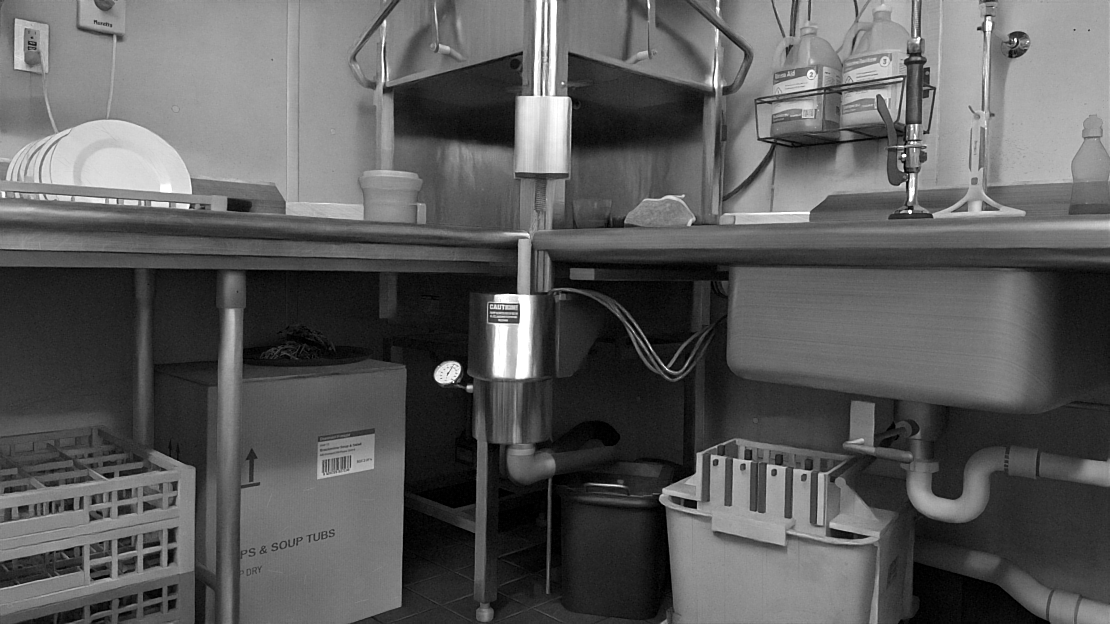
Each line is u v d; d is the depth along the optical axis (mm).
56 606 1277
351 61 2188
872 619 1505
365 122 2406
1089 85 1749
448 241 1623
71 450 1635
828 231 1262
